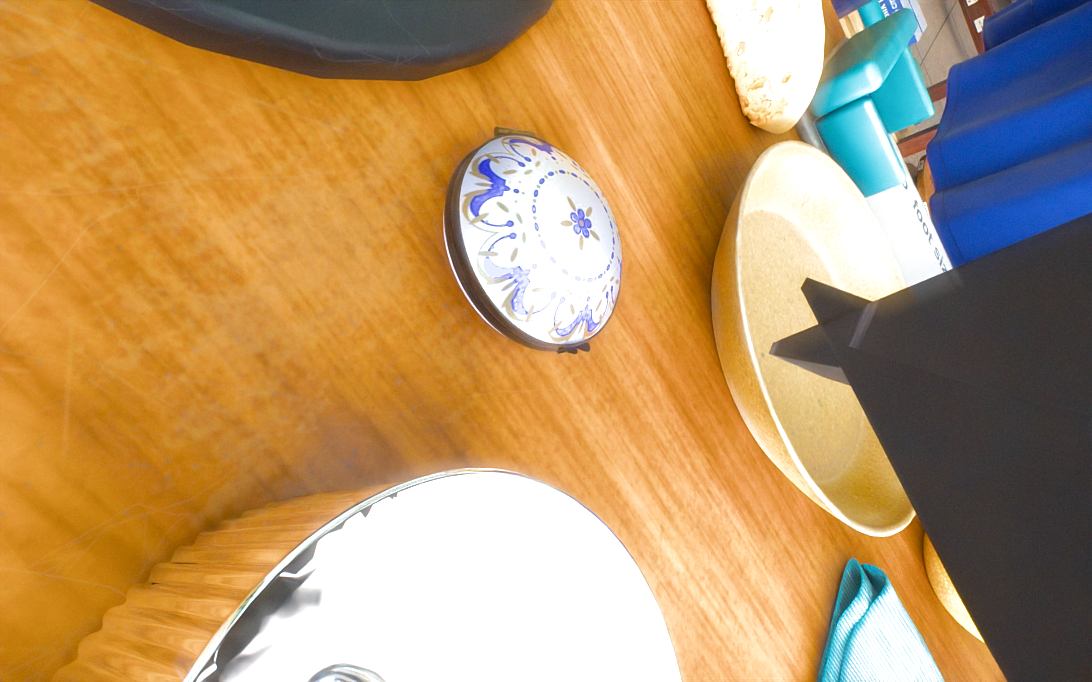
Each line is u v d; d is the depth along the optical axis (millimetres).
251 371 126
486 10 176
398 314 150
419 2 159
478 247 152
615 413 193
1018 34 877
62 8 119
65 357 108
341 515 78
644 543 189
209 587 84
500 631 92
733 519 220
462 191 155
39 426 104
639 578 108
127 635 90
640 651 106
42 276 108
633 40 242
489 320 158
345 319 141
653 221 227
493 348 167
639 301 212
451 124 174
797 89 273
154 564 109
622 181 220
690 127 257
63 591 102
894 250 361
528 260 153
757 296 256
